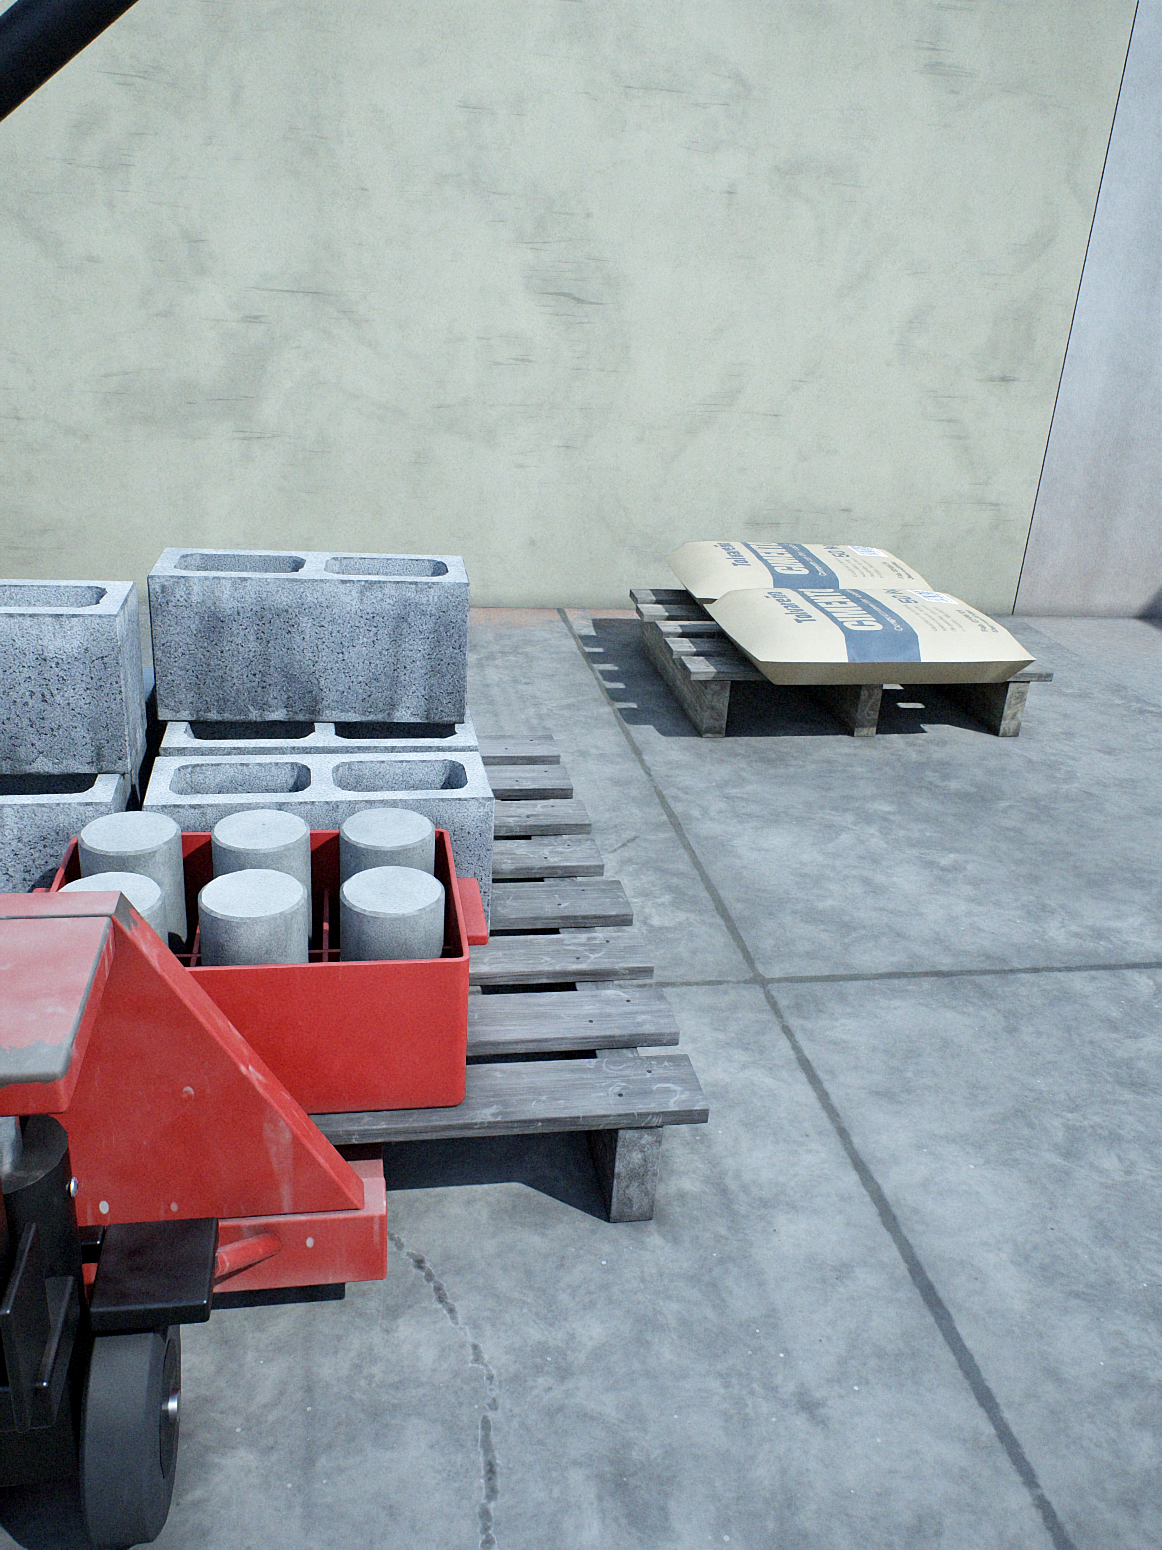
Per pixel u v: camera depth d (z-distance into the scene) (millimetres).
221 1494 1028
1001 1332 1232
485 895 1530
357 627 1612
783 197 3088
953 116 3078
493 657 2996
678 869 2072
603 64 2908
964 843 2231
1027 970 1849
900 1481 1078
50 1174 864
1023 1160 1466
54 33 517
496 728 2586
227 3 2742
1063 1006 1770
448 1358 1163
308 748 1583
